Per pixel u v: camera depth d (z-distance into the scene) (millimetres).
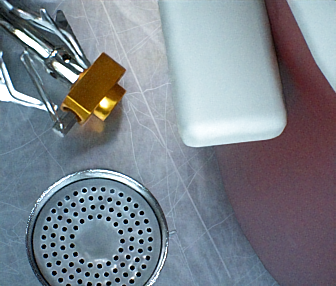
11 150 451
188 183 453
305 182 326
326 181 305
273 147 341
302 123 299
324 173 303
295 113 301
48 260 345
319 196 319
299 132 306
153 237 351
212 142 288
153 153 457
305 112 291
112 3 480
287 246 389
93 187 358
